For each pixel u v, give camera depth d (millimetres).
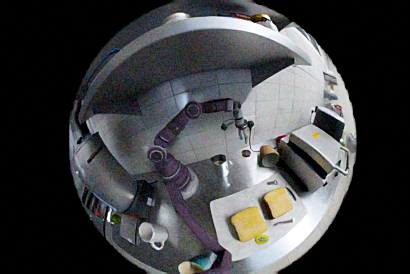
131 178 278
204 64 189
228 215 236
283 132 548
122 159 393
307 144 199
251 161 439
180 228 212
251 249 109
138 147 381
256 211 201
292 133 272
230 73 283
